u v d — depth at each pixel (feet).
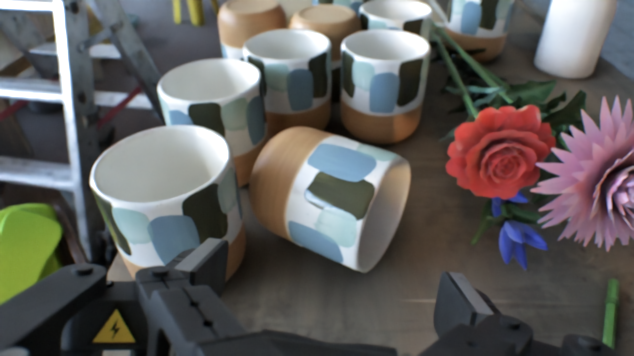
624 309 0.964
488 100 1.130
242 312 0.974
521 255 0.977
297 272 1.065
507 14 1.921
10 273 2.424
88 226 4.106
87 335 0.348
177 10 10.364
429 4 2.723
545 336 0.915
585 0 1.727
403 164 1.023
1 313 0.275
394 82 1.329
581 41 1.806
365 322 0.951
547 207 0.873
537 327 0.933
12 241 2.441
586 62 1.864
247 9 1.738
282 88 1.351
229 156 0.906
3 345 0.242
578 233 0.838
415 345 0.905
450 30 2.036
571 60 1.864
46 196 5.334
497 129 0.926
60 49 3.598
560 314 0.958
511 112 0.899
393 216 1.131
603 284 1.021
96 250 4.261
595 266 1.066
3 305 0.285
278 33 1.517
